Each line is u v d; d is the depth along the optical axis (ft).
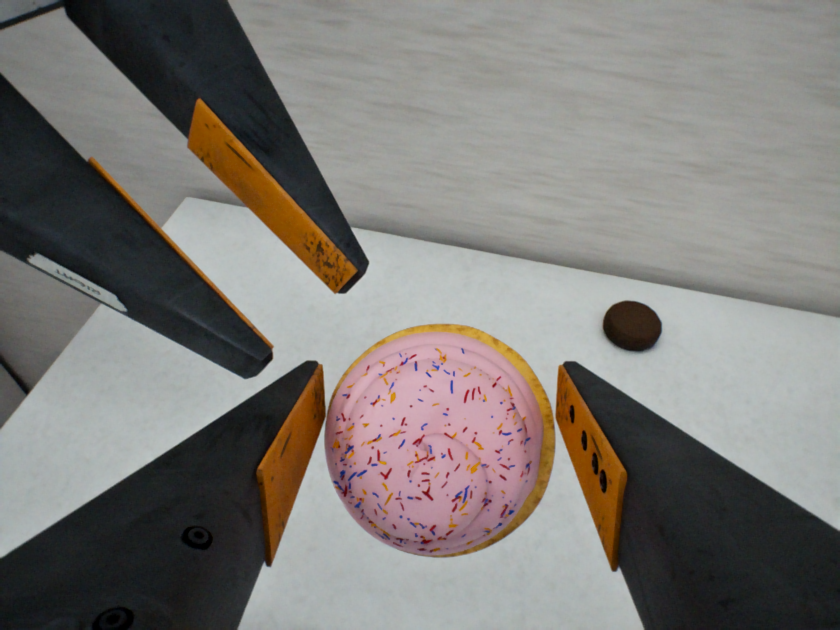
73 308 2.255
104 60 1.409
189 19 0.487
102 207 0.410
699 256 1.422
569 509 1.081
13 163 0.392
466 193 1.446
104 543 0.274
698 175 1.271
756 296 1.469
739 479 0.324
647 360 1.310
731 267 1.424
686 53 1.100
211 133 0.490
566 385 0.485
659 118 1.201
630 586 0.333
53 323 2.373
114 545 0.273
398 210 1.534
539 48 1.155
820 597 0.237
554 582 0.997
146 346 1.289
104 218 0.409
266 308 1.372
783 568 0.254
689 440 0.370
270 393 0.451
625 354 1.319
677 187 1.303
